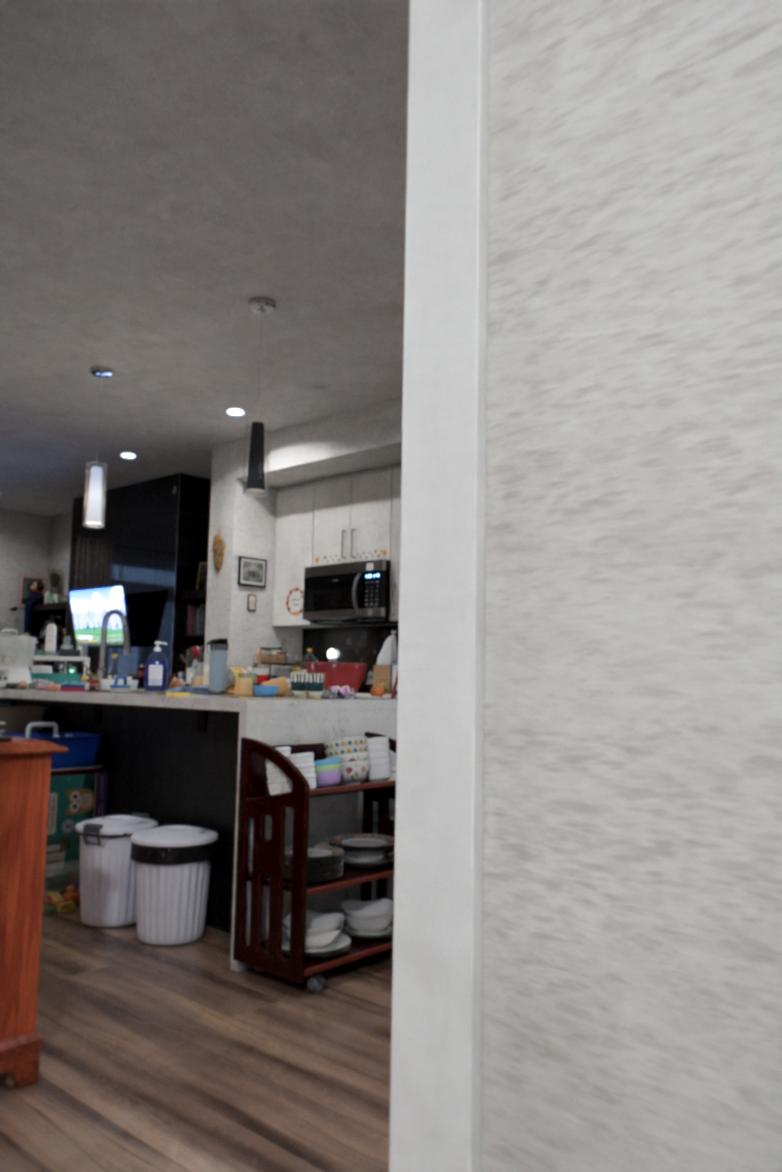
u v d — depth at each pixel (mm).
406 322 716
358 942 3045
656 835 551
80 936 3354
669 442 569
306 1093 2119
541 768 611
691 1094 523
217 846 3533
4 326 4412
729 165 559
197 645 7495
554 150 650
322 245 3526
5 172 3054
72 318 4296
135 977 2910
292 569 6499
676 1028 532
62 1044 2373
